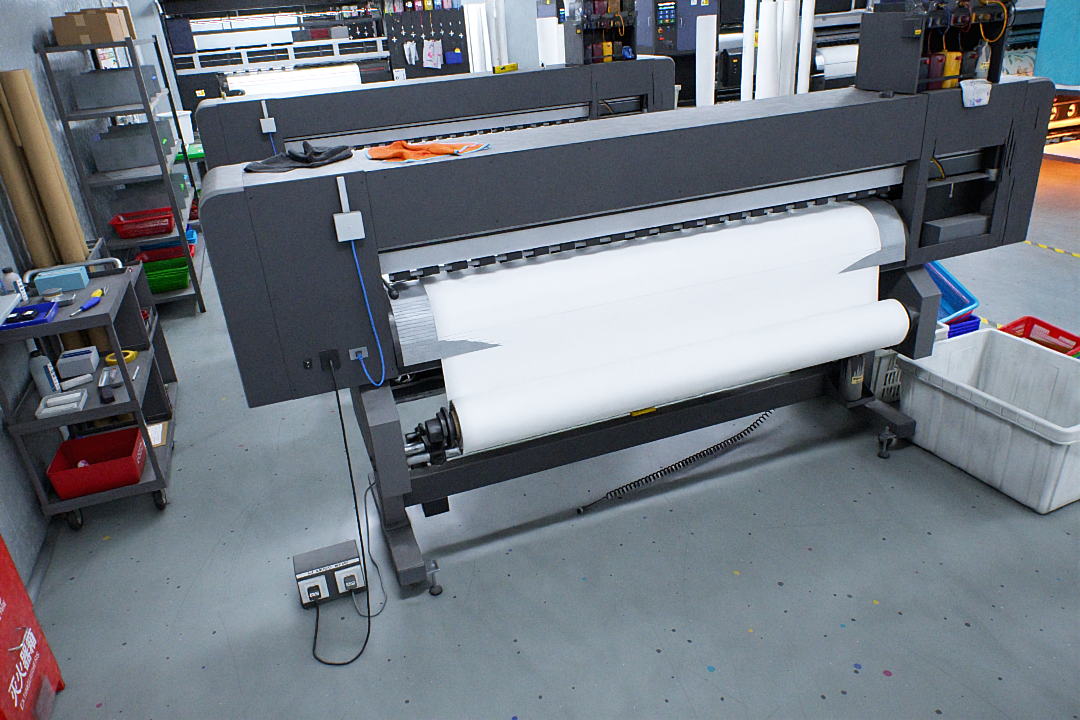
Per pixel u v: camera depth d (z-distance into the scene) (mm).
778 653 2211
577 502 2946
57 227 3282
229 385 4133
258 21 14461
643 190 2288
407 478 2292
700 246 2500
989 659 2139
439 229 2114
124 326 3499
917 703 2027
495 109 4560
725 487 2966
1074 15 6308
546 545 2726
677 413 2946
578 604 2448
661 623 2349
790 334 2513
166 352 4069
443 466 2699
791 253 2579
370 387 2245
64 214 3282
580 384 2296
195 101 9339
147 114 4678
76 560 2839
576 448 2839
